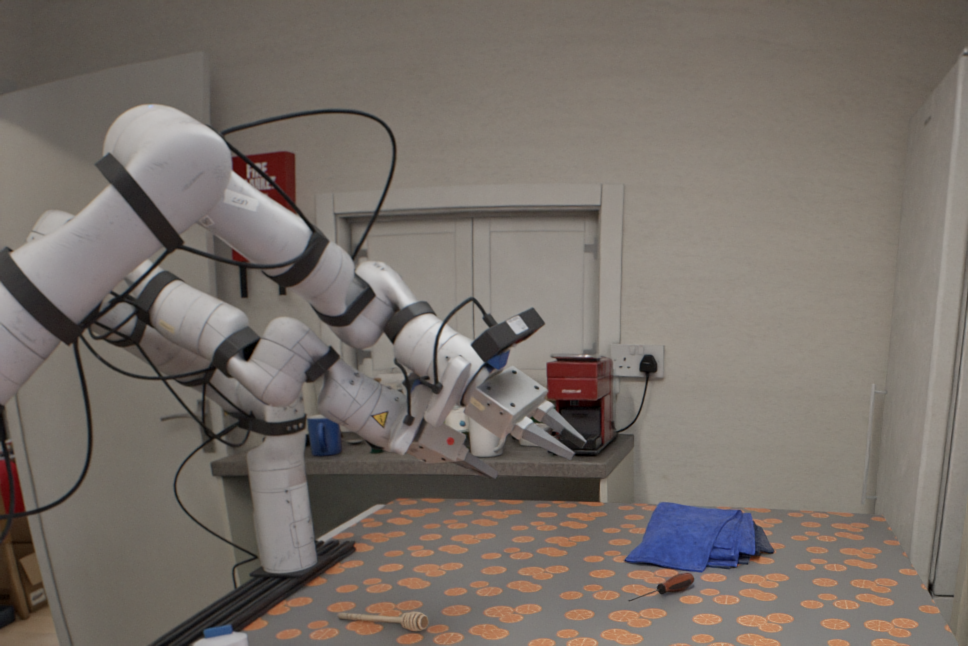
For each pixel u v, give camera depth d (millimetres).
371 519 1574
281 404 815
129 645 2165
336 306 769
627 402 2167
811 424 2227
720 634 1127
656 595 1254
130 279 707
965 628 1666
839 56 1824
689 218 1977
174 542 2047
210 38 1628
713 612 1203
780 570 1411
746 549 1431
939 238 1518
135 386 1852
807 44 1807
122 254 506
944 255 1494
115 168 472
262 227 648
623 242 1990
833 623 1195
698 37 1782
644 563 1398
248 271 1914
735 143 1904
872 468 2289
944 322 1546
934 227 1564
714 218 1982
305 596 1154
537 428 886
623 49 1781
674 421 2198
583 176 1910
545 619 1133
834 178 1957
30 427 1853
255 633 1014
